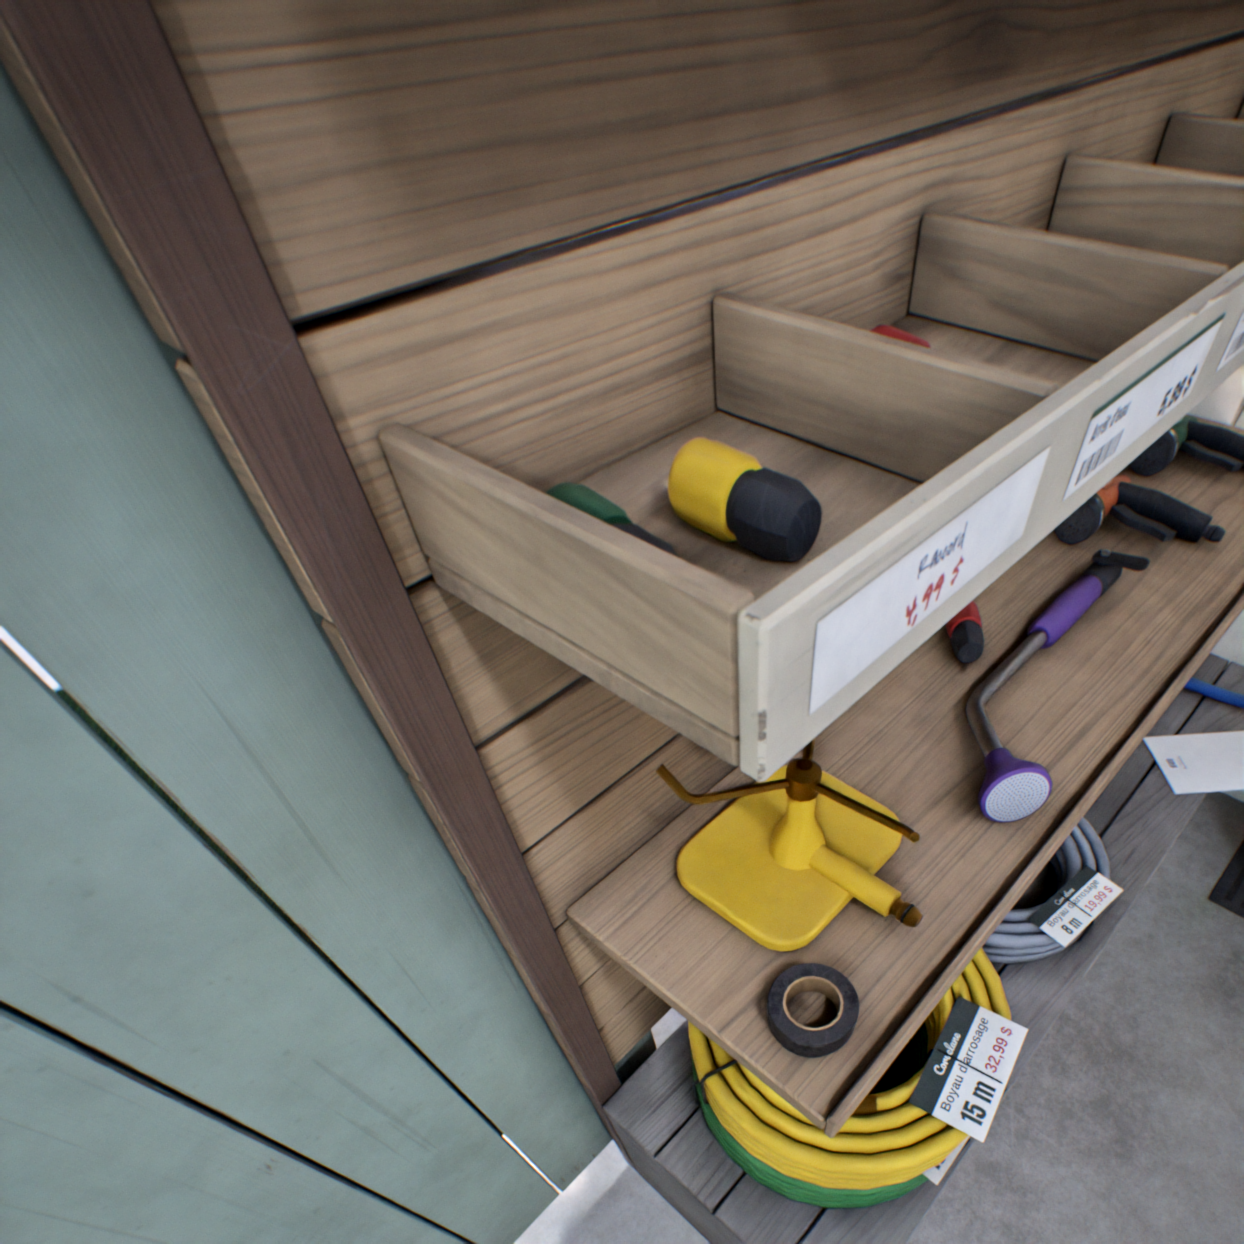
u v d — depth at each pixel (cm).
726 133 31.5
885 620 25.3
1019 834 58.3
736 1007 49.7
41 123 18.6
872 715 66.8
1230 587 77.8
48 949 31.5
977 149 44.4
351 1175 58.2
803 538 29.5
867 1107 65.3
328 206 22.8
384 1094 55.8
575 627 26.5
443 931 50.8
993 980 72.6
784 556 29.8
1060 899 89.1
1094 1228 100.5
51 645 26.1
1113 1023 118.2
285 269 22.8
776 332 34.2
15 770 27.2
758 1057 47.6
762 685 21.6
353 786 38.9
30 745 27.2
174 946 36.0
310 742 35.7
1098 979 122.9
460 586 30.7
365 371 26.0
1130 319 40.1
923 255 44.7
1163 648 71.9
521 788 44.0
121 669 28.1
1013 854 57.1
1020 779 55.3
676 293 33.9
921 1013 48.0
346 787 38.6
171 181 19.6
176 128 19.2
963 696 68.1
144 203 19.5
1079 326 41.8
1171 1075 113.0
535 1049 70.5
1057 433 28.2
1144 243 51.7
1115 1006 119.9
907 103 38.3
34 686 26.3
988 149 45.1
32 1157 36.2
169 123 19.1
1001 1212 101.8
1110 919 94.1
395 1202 67.8
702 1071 67.8
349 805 39.3
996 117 44.4
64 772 28.5
